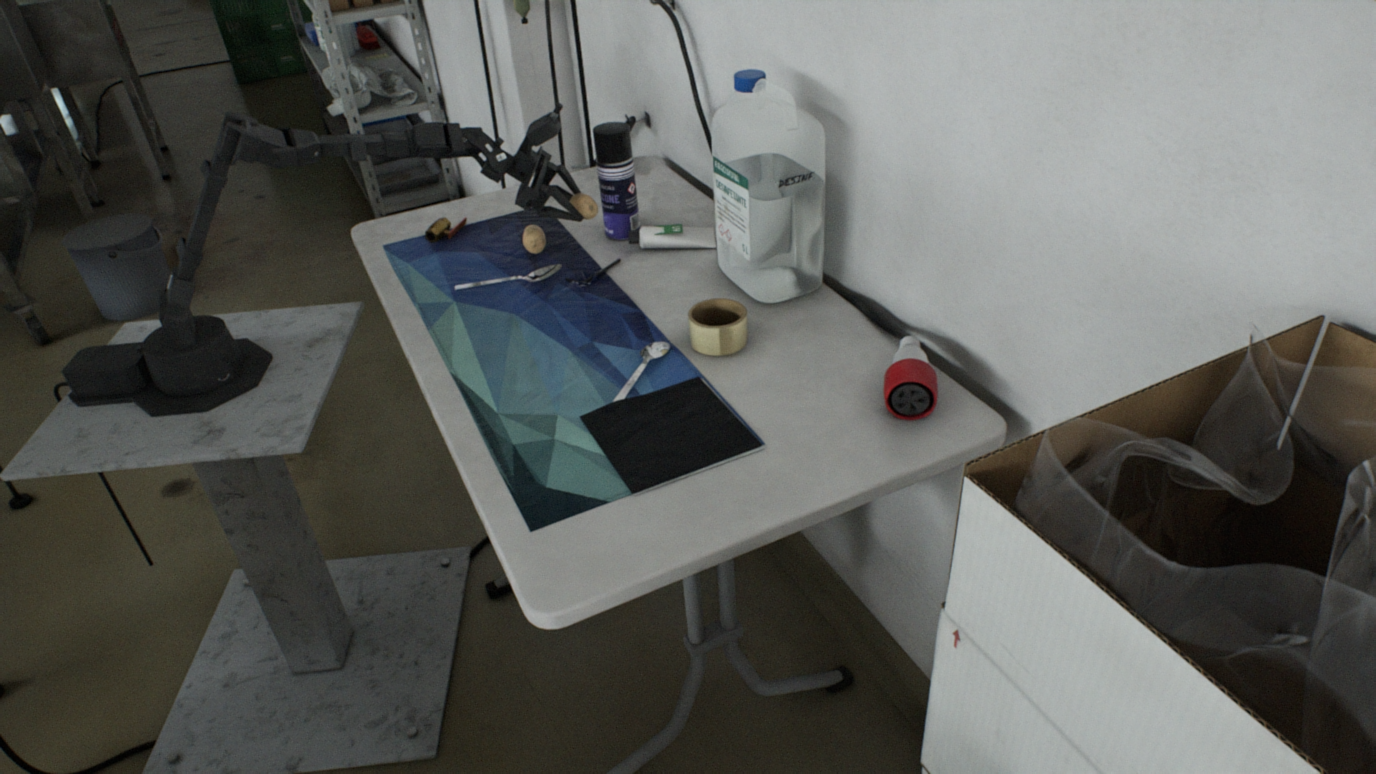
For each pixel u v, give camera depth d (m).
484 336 1.445
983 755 0.755
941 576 1.533
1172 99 0.885
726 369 1.332
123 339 1.656
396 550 2.179
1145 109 0.915
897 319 1.419
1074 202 1.032
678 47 1.823
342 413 2.646
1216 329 0.918
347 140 1.440
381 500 2.328
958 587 0.713
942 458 1.147
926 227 1.285
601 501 1.117
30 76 3.446
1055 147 1.033
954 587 0.718
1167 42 0.872
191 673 1.906
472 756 1.723
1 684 1.930
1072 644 0.610
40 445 1.409
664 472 1.150
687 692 1.591
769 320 1.434
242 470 1.588
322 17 3.056
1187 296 0.936
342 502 2.331
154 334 1.497
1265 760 0.494
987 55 1.083
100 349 1.524
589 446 1.205
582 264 1.623
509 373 1.357
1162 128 0.904
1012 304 1.175
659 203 1.815
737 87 1.394
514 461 1.190
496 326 1.468
